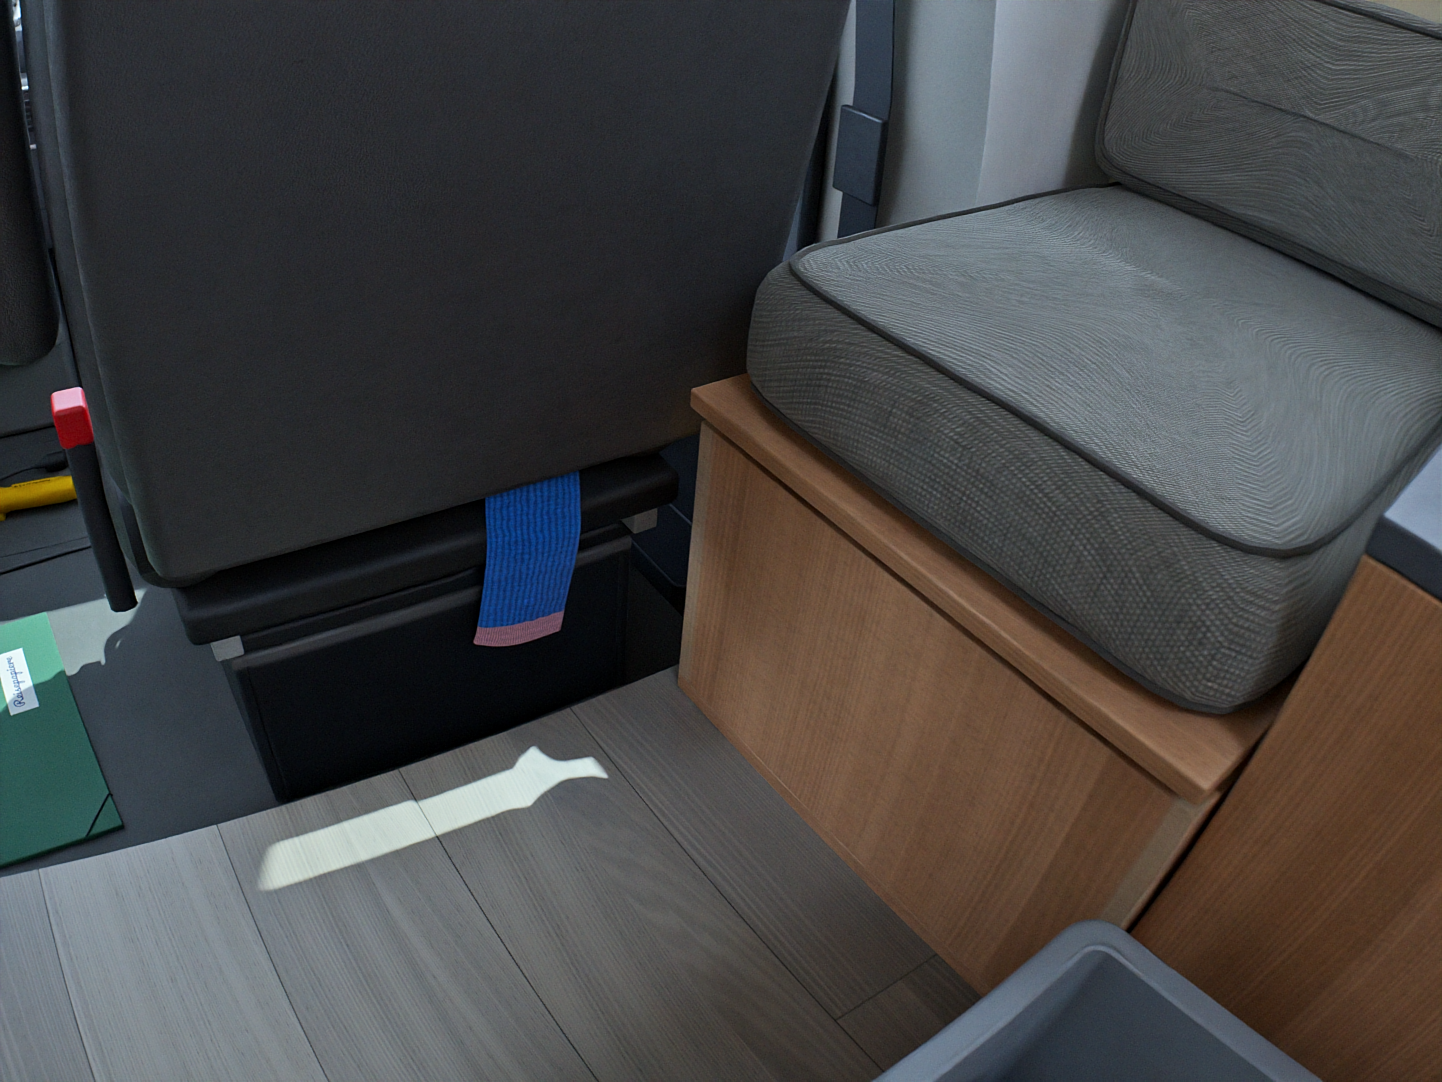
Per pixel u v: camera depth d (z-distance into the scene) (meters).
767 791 0.737
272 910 0.600
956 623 0.542
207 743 0.900
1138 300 0.611
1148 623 0.425
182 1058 0.476
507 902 0.632
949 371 0.533
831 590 0.632
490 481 0.701
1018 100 0.810
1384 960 0.320
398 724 0.885
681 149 0.613
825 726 0.665
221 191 0.469
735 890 0.651
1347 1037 0.332
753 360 0.665
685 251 0.667
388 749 0.891
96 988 0.508
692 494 1.313
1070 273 0.643
